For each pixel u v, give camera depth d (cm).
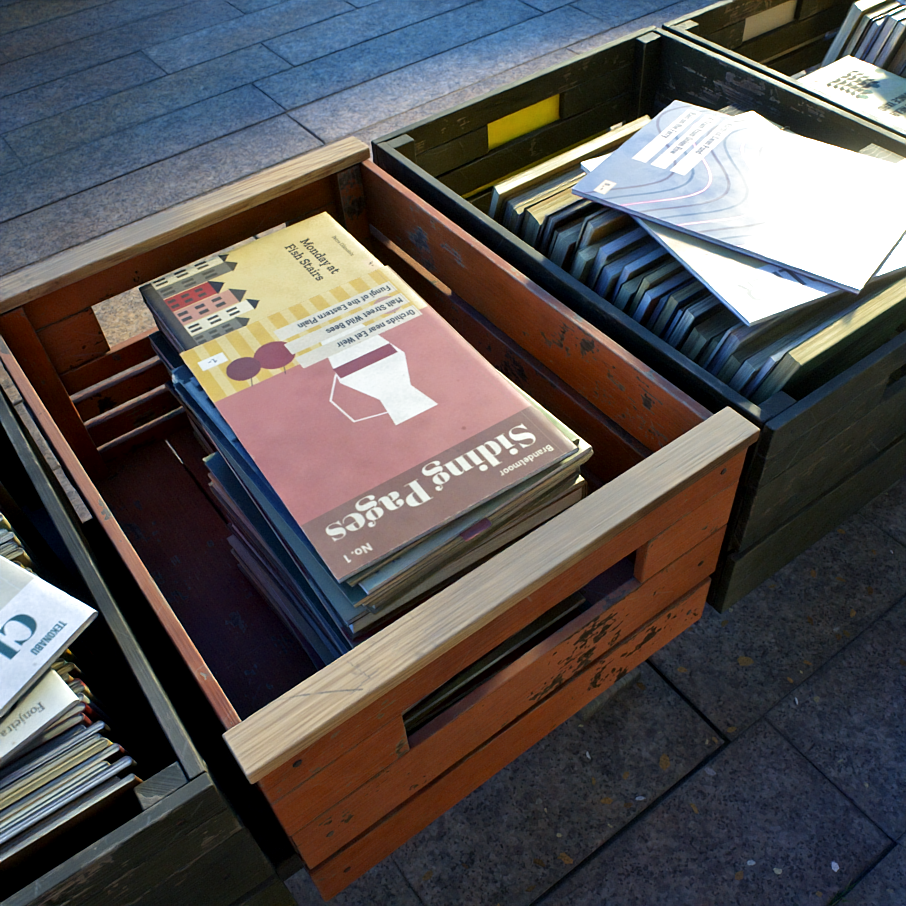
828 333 72.6
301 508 63.8
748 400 72.3
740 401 72.3
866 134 99.1
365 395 71.1
